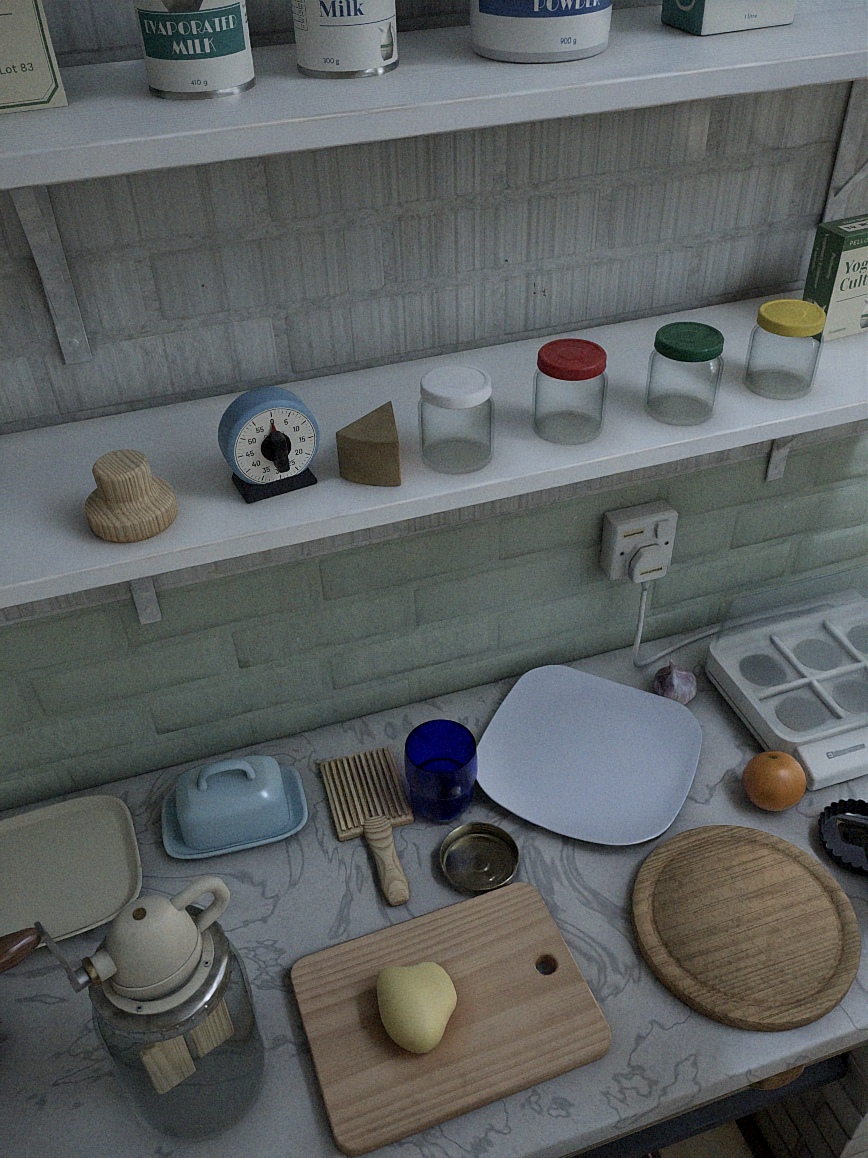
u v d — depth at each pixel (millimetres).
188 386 970
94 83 731
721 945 1035
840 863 1121
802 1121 1553
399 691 1324
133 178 842
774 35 784
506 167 942
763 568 1410
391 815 1184
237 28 678
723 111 977
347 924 1088
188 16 655
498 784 1212
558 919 1085
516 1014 985
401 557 1187
